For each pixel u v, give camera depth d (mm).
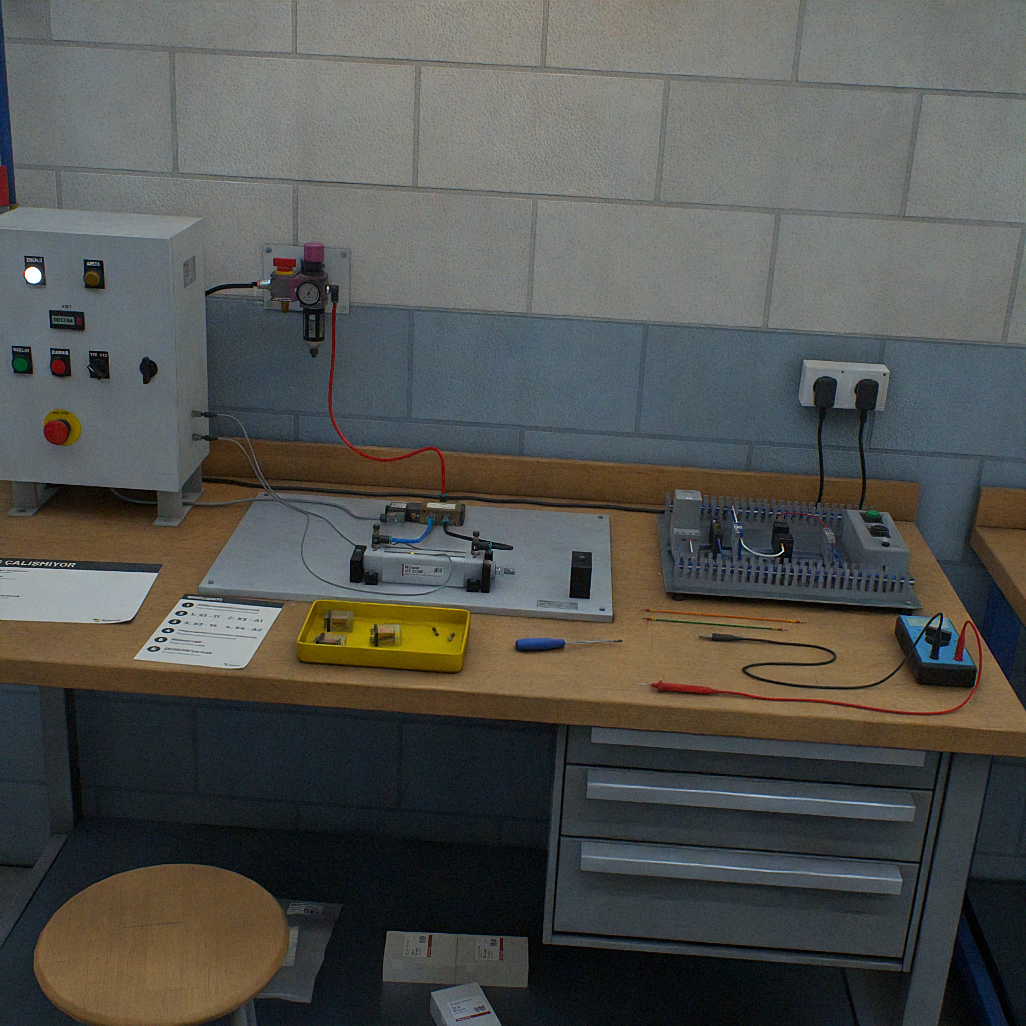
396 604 2012
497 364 2407
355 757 2703
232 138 2297
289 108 2274
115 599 1991
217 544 2199
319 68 2249
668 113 2243
